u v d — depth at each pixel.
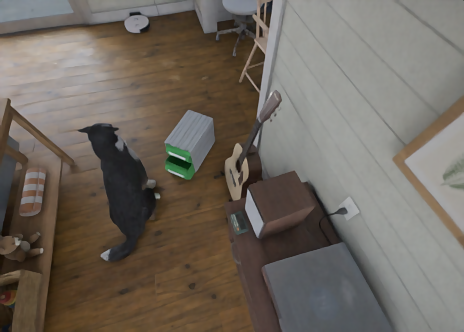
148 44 3.263
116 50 3.197
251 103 2.671
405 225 0.744
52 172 2.056
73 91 2.798
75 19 3.437
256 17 2.111
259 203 0.918
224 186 2.132
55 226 1.830
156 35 3.368
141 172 1.810
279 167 1.698
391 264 0.849
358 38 0.743
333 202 1.106
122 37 3.346
